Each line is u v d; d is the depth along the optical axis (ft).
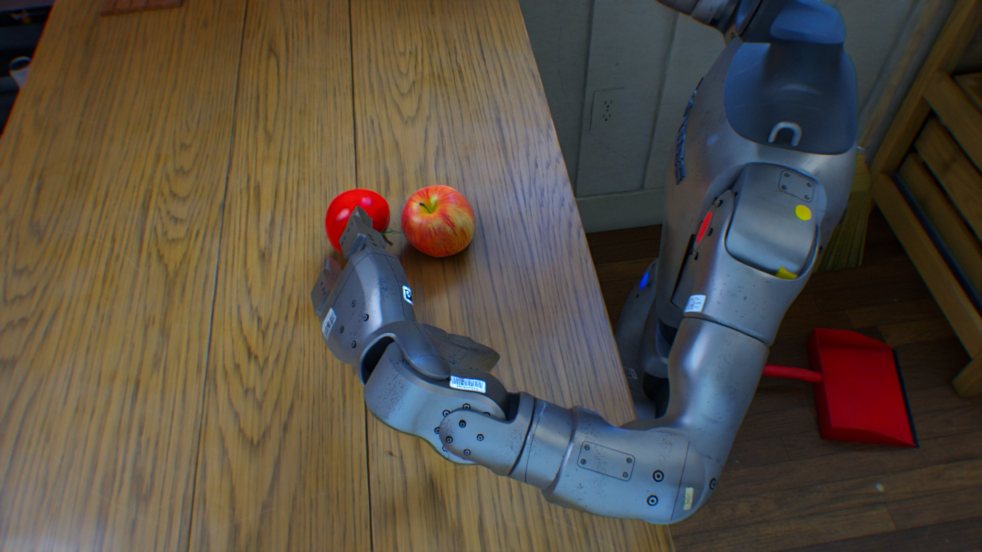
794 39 1.746
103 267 2.590
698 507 1.654
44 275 2.574
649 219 6.425
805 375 5.312
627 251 6.328
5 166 2.916
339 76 3.207
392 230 2.469
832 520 4.894
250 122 3.038
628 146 5.734
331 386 2.282
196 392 2.279
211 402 2.257
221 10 3.538
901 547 4.774
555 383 2.271
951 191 5.487
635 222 6.430
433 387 1.586
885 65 5.474
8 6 5.302
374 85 3.164
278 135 2.986
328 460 2.135
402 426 1.605
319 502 2.060
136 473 2.122
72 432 2.205
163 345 2.387
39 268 2.594
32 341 2.407
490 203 2.732
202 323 2.436
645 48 5.003
